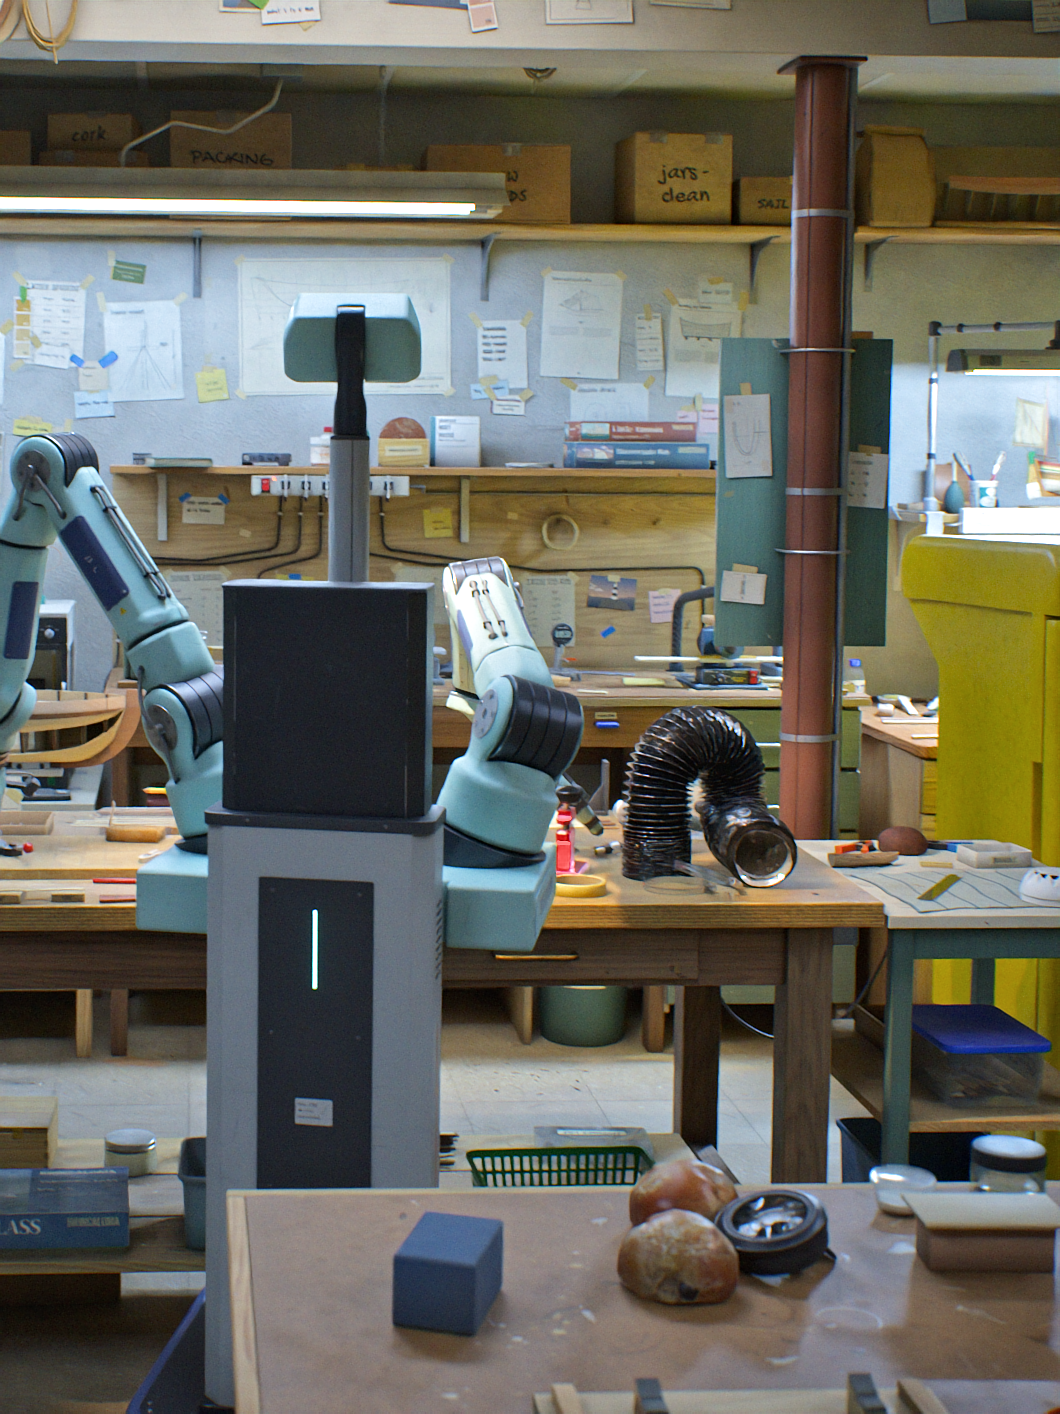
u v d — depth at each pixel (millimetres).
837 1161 4396
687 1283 1775
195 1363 2809
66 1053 5128
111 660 5655
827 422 3817
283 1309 1766
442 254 5628
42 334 5588
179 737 2831
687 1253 1780
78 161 5322
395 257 5623
